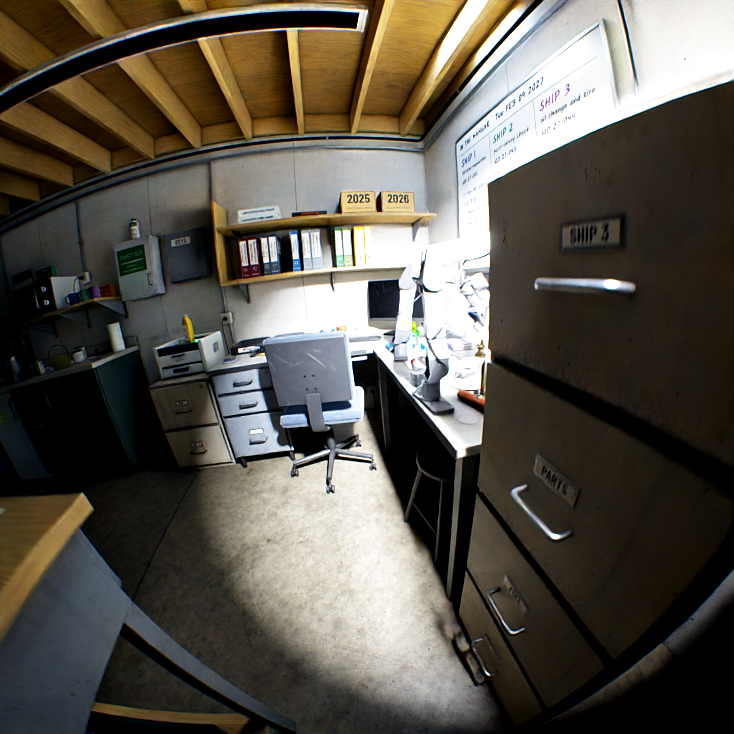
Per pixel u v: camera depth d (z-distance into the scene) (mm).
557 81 658
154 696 497
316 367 1331
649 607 205
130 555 1032
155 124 1162
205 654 689
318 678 676
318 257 1846
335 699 614
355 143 1799
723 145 96
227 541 1218
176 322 1926
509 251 386
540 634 400
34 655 88
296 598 964
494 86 983
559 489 353
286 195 1831
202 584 968
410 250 2243
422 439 2120
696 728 313
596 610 280
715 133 97
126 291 1600
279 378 1329
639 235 192
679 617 181
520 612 467
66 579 158
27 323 1184
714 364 153
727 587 439
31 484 1383
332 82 1253
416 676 688
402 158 1932
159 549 1106
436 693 632
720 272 134
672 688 454
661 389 203
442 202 1867
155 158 1398
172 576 976
